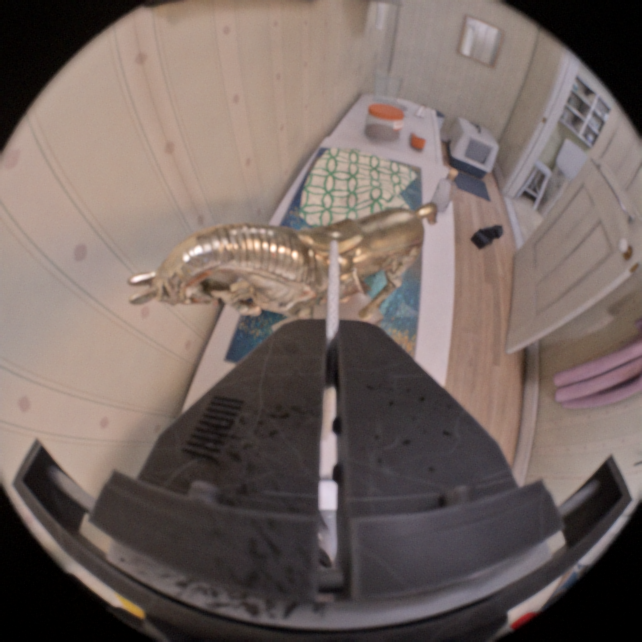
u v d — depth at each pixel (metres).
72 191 0.096
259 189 0.397
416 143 0.600
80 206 0.110
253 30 0.156
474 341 1.217
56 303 0.111
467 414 0.050
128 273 0.188
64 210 0.096
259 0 0.110
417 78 1.533
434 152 0.627
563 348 0.870
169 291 0.136
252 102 0.260
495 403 1.082
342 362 0.069
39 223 0.076
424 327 0.374
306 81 0.368
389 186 0.446
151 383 0.257
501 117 1.515
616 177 0.363
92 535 0.111
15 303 0.069
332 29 0.318
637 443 0.225
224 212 0.322
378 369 0.066
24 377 0.079
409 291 0.396
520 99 1.171
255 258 0.152
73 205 0.103
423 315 0.382
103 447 0.171
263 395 0.056
